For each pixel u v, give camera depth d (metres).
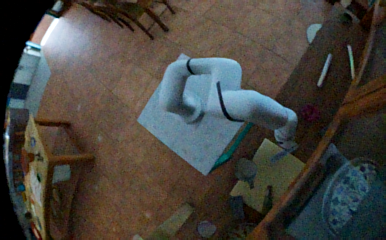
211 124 0.884
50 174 1.321
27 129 1.248
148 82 1.872
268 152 0.829
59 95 2.172
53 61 2.286
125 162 1.915
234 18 1.731
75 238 2.148
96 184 1.999
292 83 0.811
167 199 1.837
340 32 0.758
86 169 2.027
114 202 1.952
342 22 0.751
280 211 0.420
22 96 2.396
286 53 1.655
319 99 0.791
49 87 2.263
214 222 0.866
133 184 1.901
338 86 0.773
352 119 0.330
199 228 0.876
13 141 1.787
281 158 0.820
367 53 0.378
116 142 1.936
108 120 1.957
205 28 1.778
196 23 1.794
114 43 1.971
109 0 1.527
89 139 2.013
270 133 0.828
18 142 2.064
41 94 2.337
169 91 0.617
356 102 0.329
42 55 2.472
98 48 2.022
